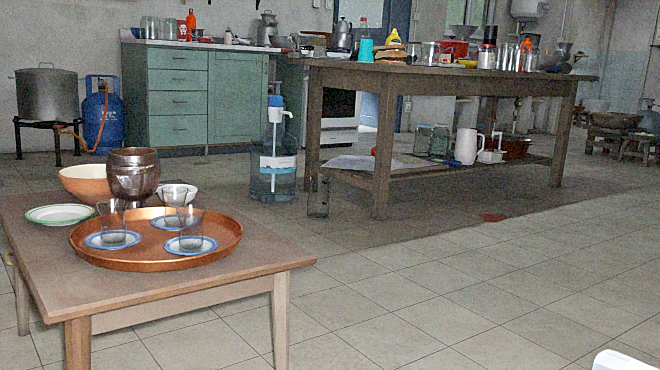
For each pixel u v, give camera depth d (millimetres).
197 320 1627
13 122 3470
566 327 1728
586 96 8605
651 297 2005
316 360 1453
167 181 1675
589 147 5392
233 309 1711
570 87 3618
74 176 1454
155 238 1170
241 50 4115
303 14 5048
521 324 1730
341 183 3517
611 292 2028
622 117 5084
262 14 4614
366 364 1448
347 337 1582
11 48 3688
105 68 4088
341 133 4839
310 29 5133
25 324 1477
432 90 2793
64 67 3914
